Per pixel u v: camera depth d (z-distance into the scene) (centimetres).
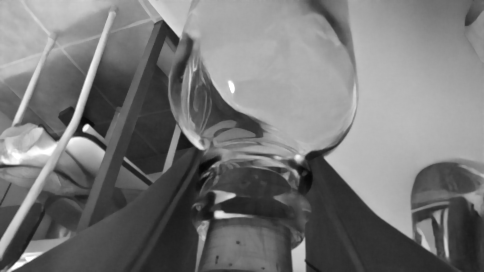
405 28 15.6
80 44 148.0
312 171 7.6
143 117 170.6
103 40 125.4
